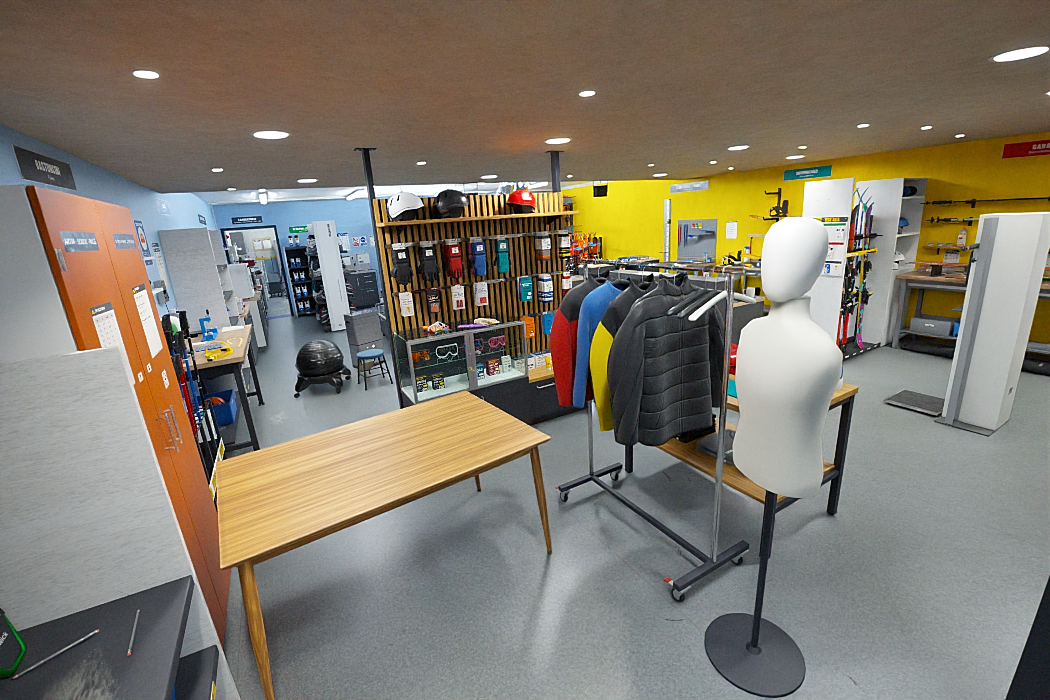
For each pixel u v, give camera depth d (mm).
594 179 7178
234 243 11516
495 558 2434
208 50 1384
